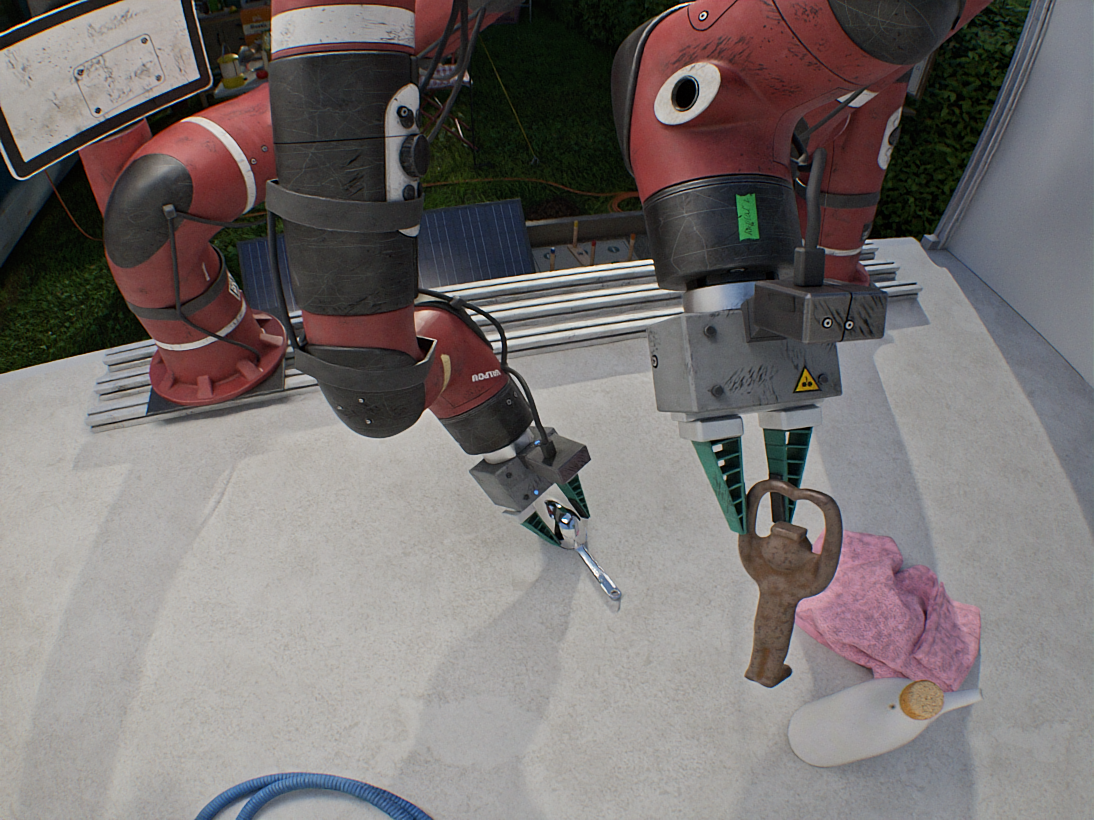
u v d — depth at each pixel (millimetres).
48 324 2227
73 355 2117
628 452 766
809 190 231
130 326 2240
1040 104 814
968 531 687
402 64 319
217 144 527
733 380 296
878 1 187
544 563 657
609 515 702
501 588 634
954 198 1063
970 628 574
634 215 2644
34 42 364
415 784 486
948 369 894
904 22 191
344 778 475
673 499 719
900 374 881
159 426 767
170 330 677
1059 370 908
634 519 699
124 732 484
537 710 544
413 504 703
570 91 4081
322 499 702
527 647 589
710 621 612
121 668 533
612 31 4826
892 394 850
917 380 873
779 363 301
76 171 3383
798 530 307
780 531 310
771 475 331
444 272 2183
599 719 539
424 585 633
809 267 240
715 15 244
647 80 288
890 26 194
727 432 308
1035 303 970
